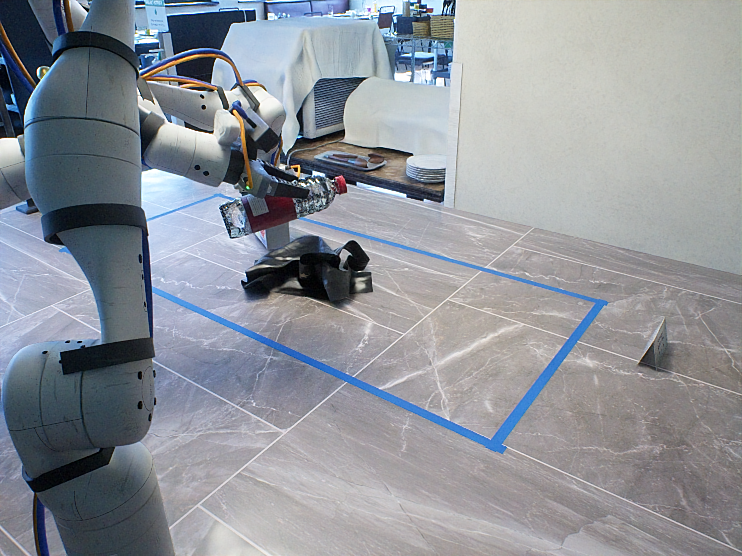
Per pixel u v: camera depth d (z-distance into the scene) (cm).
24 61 422.7
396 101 227.9
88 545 52.7
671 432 86.9
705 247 140.4
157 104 92.6
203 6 786.9
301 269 120.3
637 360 102.8
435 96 221.8
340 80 243.3
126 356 47.8
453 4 257.8
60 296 124.1
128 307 49.2
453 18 257.2
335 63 235.5
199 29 308.0
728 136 129.2
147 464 55.2
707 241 139.6
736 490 77.3
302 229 155.2
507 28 150.5
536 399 93.7
